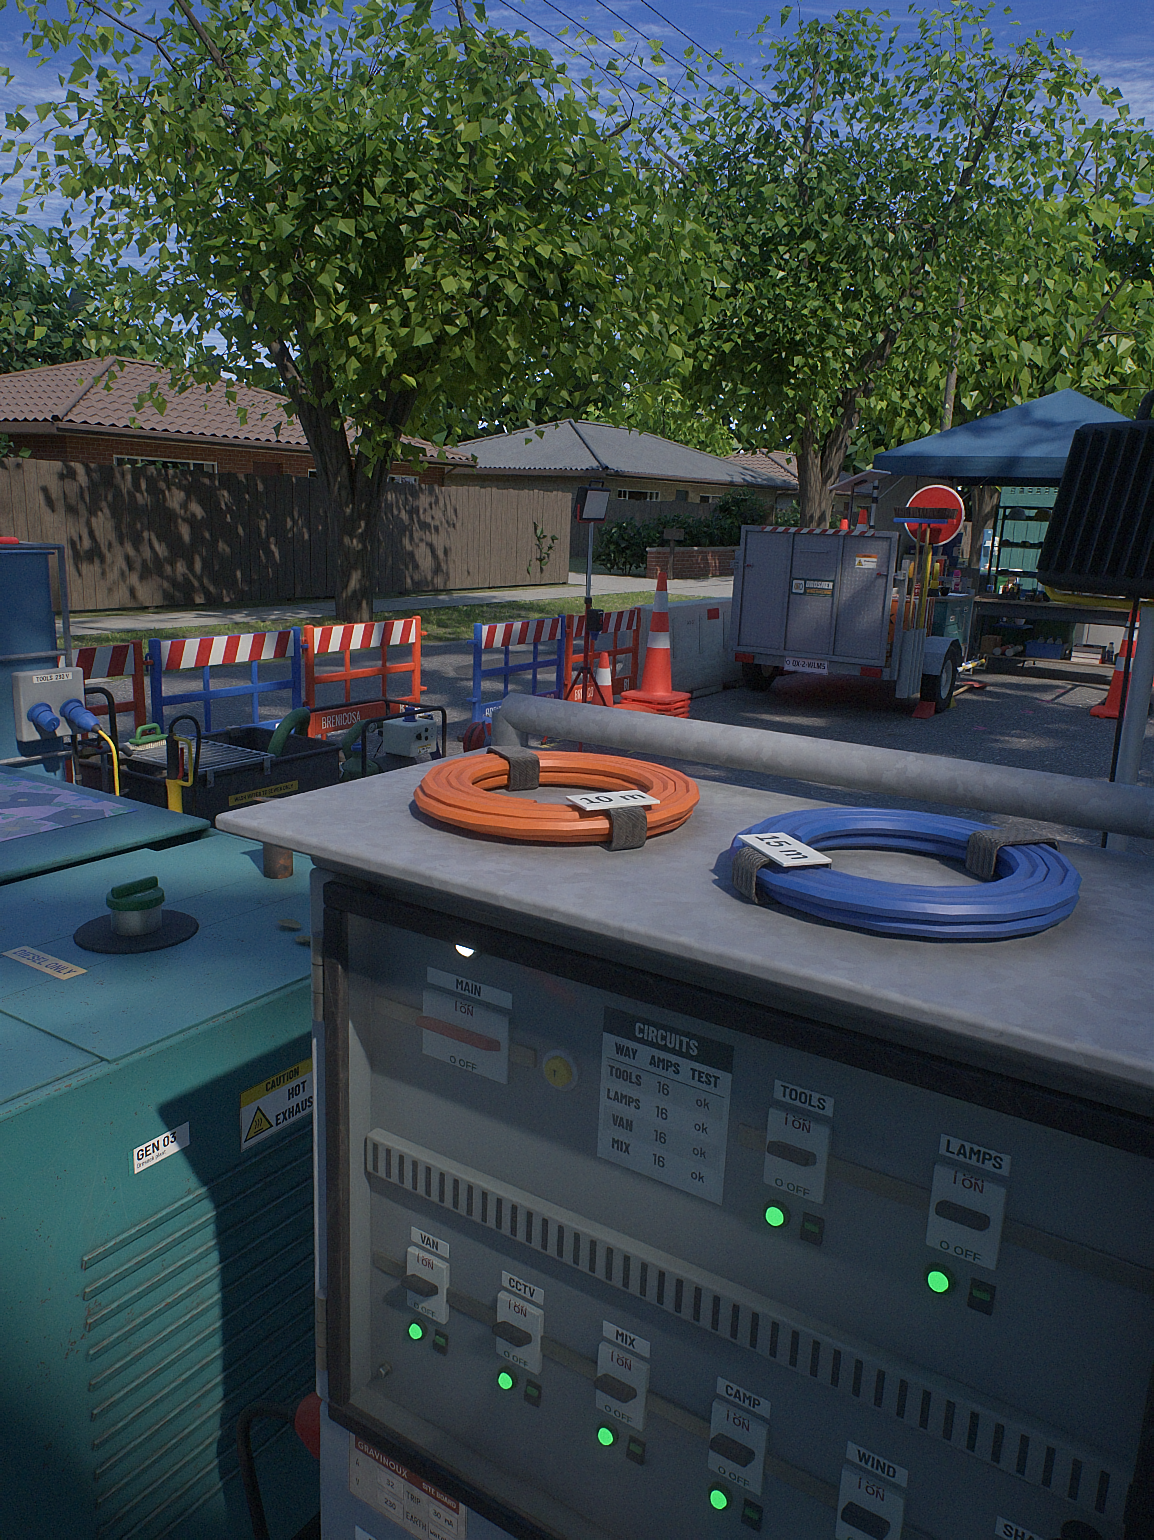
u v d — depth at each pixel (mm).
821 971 500
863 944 534
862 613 8404
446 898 678
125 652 5453
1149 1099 479
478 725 6002
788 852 580
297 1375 1353
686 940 532
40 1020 1136
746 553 8825
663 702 7826
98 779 4393
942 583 10399
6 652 3232
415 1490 789
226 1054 1178
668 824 692
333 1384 802
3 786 1954
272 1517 1361
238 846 1727
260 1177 1250
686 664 9229
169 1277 1157
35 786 1962
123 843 1678
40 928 1371
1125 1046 441
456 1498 750
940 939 544
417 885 622
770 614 8804
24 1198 1005
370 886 762
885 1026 539
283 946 1344
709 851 669
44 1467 1071
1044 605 11109
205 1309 1205
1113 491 1310
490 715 6530
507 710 924
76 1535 1117
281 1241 1295
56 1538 1097
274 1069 1241
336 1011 733
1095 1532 512
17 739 3265
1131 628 1322
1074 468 1373
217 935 1370
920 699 9018
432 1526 786
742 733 819
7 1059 1064
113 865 1608
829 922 561
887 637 8328
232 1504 1298
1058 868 590
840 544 8389
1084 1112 483
